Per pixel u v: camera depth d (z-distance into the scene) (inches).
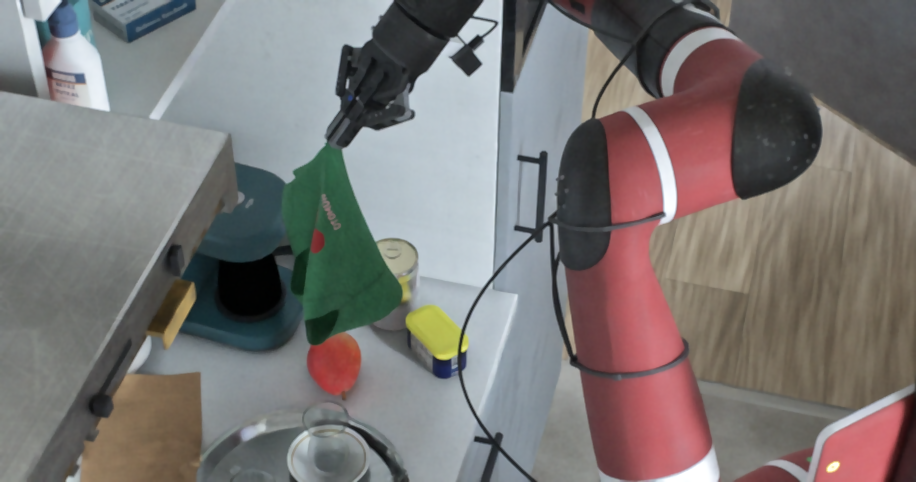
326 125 81.10
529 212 89.65
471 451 84.46
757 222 143.15
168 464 76.66
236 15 77.68
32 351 41.97
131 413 79.19
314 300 69.47
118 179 46.74
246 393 80.32
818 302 135.59
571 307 52.82
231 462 76.79
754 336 132.52
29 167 45.18
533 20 79.84
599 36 62.34
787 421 125.59
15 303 42.48
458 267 85.67
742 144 50.53
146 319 45.89
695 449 52.92
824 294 136.32
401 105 64.48
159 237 46.42
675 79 55.61
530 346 101.66
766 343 131.93
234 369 81.53
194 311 82.92
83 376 42.40
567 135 100.47
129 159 47.39
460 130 78.96
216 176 49.57
